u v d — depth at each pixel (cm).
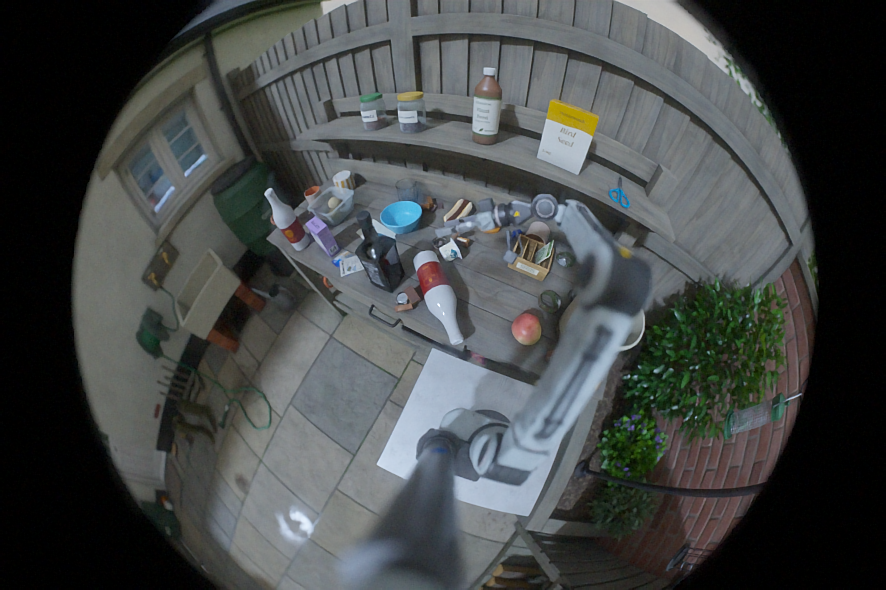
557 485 70.4
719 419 35.1
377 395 131.0
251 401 121.7
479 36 36.8
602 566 26.2
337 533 79.2
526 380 111.8
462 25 33.3
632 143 42.9
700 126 21.3
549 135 43.5
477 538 82.1
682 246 54.8
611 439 72.1
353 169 95.1
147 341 59.3
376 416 124.4
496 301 66.1
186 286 104.0
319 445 112.2
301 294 167.8
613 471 59.7
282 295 146.3
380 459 50.3
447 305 57.6
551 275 70.3
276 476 95.8
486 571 61.9
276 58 50.4
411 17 33.1
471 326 62.4
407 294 64.5
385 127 63.4
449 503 10.3
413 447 52.3
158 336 68.8
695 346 45.1
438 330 62.5
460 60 46.3
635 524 33.8
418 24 35.4
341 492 97.2
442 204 87.0
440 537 5.9
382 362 141.7
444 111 61.2
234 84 63.4
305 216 87.0
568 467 74.3
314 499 91.4
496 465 24.7
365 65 55.3
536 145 55.2
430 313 64.6
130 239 40.7
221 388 121.5
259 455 101.3
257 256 177.5
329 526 81.4
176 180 74.5
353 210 88.0
